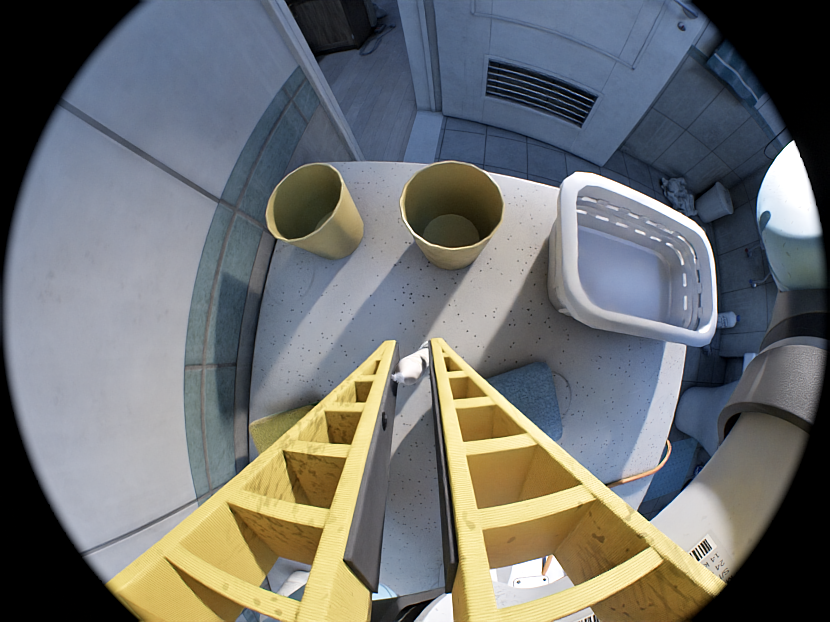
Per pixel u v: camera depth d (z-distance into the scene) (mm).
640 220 146
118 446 64
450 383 65
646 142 773
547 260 192
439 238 200
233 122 126
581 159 964
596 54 394
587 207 160
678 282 158
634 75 376
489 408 51
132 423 81
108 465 51
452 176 154
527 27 421
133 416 83
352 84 1175
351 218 172
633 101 485
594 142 816
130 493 60
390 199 212
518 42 503
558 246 140
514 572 120
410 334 199
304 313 211
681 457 726
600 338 180
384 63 1176
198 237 134
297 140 208
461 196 174
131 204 72
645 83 374
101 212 52
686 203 799
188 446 130
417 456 189
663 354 168
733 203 571
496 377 174
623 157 936
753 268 479
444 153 1040
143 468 80
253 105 135
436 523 179
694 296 136
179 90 66
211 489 145
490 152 1017
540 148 993
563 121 796
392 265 206
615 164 939
